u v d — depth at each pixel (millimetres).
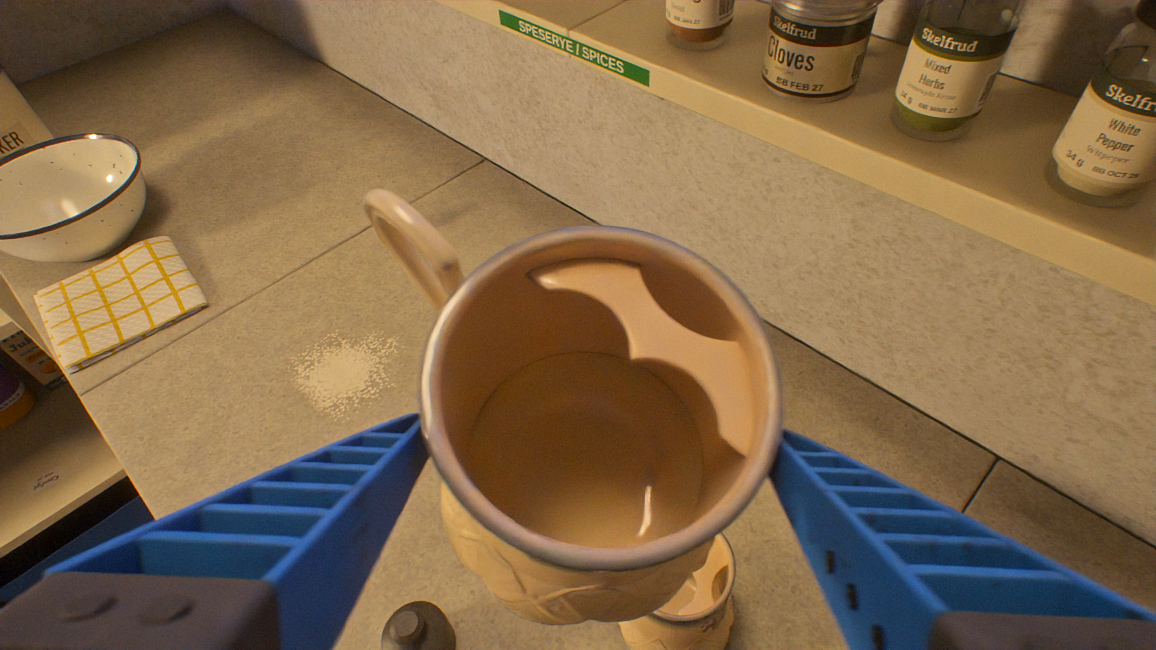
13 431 1285
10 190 834
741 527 553
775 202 601
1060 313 473
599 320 185
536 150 830
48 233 740
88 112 1069
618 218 788
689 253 148
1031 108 383
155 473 619
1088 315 460
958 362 560
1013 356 519
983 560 93
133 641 64
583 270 153
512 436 223
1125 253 305
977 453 585
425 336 712
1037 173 344
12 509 1173
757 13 482
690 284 152
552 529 212
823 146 385
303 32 1130
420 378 132
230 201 891
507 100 812
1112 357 465
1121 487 519
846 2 353
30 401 1310
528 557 131
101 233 778
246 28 1244
